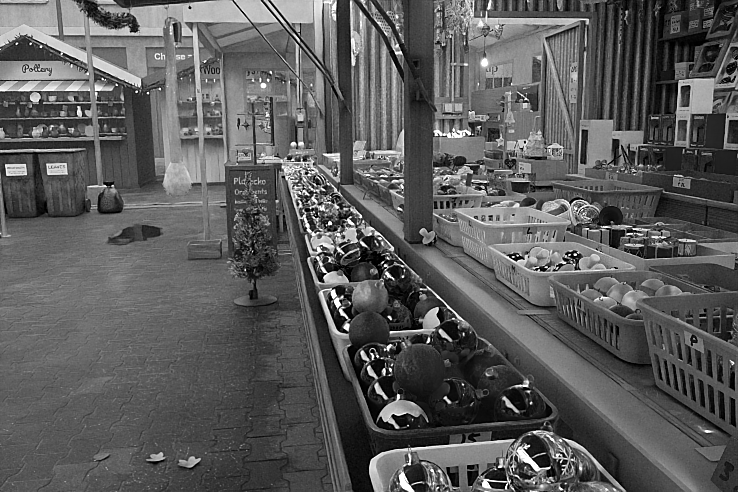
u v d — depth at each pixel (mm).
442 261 1442
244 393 3166
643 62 4961
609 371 806
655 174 1850
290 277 5503
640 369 808
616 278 1046
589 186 2048
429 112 1597
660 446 621
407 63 1533
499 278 1249
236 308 4611
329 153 4627
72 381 3342
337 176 3667
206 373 3425
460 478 567
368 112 4726
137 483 2387
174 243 7123
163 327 4205
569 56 5185
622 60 4925
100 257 6431
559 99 5352
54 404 3070
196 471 2464
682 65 4615
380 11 1501
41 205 9434
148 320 4354
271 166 6359
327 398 766
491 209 1552
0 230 8165
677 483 563
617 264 1135
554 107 5595
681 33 4608
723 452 558
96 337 4025
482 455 569
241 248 4655
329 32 4484
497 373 678
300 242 1946
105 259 6337
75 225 8493
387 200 2417
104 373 3444
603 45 4884
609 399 726
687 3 4936
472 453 568
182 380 3336
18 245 7136
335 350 1010
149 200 11110
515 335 944
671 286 958
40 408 3029
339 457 633
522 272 1107
